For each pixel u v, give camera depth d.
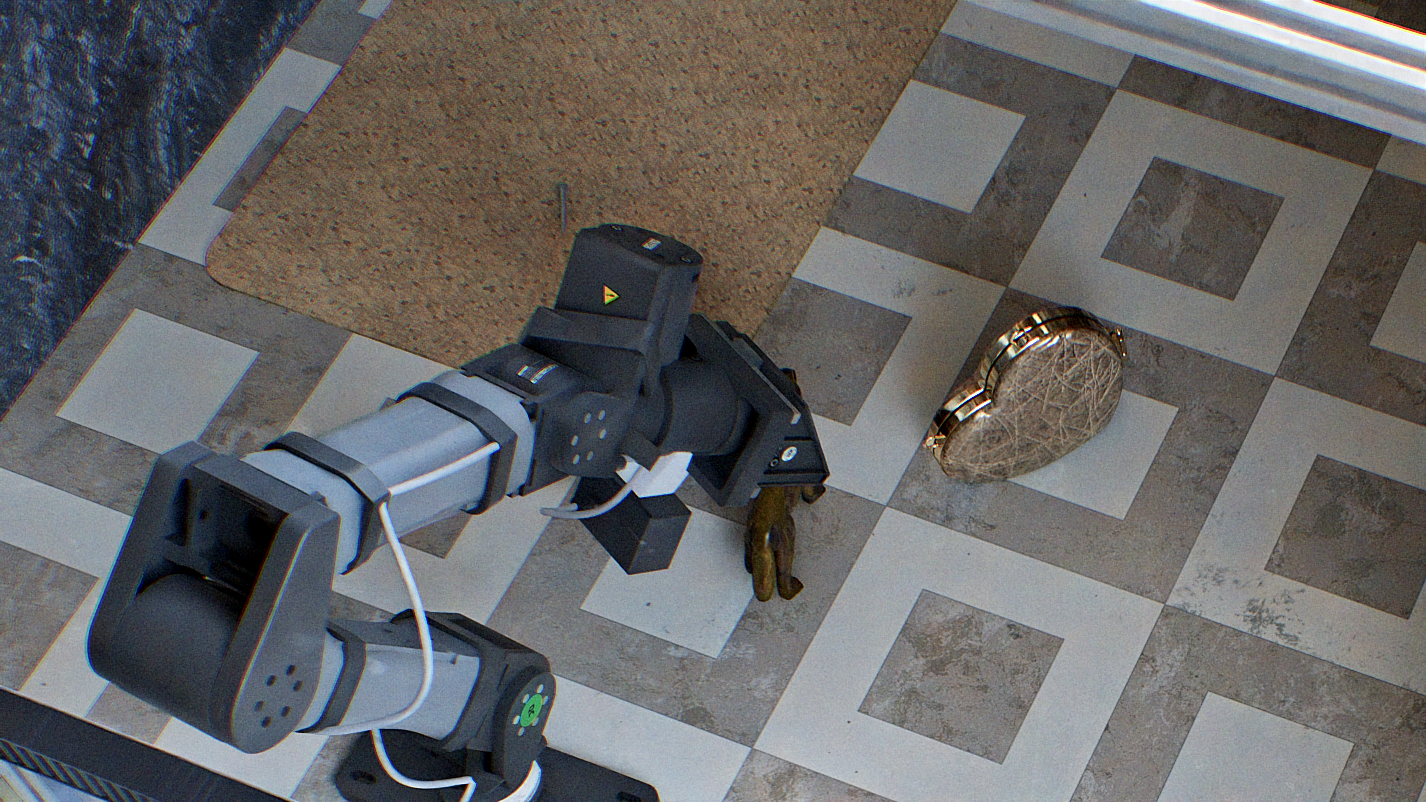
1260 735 1.581
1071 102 1.818
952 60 1.836
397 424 1.276
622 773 1.566
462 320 1.722
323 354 1.712
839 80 1.823
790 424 1.543
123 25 1.661
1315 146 1.801
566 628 1.614
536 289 1.735
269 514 1.175
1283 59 0.676
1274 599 1.627
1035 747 1.576
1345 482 1.669
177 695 1.182
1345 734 1.581
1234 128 1.808
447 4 1.854
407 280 1.738
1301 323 1.728
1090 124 1.809
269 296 1.731
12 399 1.689
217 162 1.789
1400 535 1.650
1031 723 1.584
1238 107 1.817
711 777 1.565
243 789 1.563
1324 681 1.599
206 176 1.783
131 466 1.670
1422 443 1.683
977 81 1.827
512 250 1.750
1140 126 1.808
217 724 1.180
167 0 1.694
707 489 1.521
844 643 1.610
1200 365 1.712
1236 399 1.699
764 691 1.594
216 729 1.184
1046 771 1.568
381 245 1.751
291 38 1.842
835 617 1.619
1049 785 1.564
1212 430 1.687
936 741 1.578
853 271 1.747
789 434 1.550
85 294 1.722
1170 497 1.662
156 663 1.180
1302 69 0.677
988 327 1.726
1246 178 1.787
